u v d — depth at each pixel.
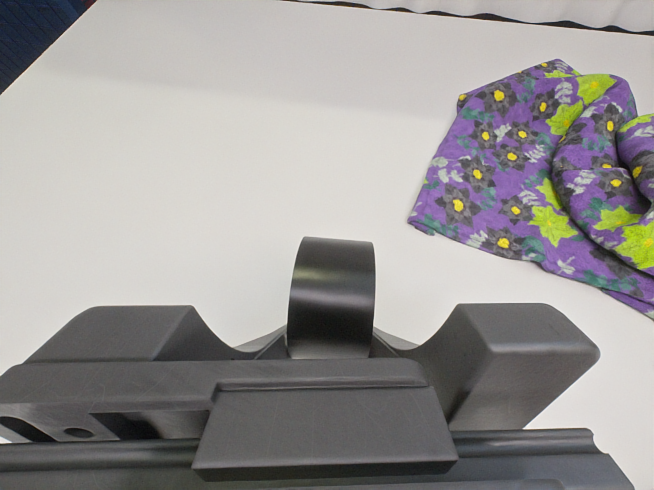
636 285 0.233
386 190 0.296
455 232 0.269
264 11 0.449
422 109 0.353
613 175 0.265
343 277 0.113
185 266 0.255
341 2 0.592
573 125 0.310
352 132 0.333
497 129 0.326
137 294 0.243
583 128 0.299
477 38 0.424
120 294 0.243
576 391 0.215
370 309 0.109
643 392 0.215
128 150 0.315
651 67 0.399
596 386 0.217
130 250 0.261
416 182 0.302
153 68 0.381
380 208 0.286
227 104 0.351
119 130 0.329
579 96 0.319
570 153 0.293
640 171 0.251
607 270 0.244
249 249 0.264
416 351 0.065
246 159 0.312
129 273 0.251
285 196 0.291
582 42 0.424
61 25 0.709
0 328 0.229
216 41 0.411
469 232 0.270
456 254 0.265
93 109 0.344
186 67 0.383
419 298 0.245
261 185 0.297
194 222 0.276
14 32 0.751
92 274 0.250
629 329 0.236
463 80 0.379
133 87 0.363
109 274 0.251
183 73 0.377
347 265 0.116
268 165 0.309
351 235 0.272
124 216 0.277
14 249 0.260
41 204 0.282
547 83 0.323
